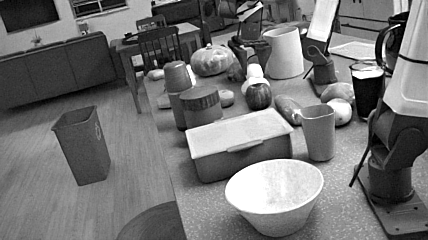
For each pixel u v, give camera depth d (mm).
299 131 914
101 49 5391
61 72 5356
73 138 2819
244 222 639
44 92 5376
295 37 1272
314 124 727
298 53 1290
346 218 594
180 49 3860
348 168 723
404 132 536
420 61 513
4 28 8110
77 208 2659
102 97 5354
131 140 3633
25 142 4237
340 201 637
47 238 2386
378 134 588
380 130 575
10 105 5318
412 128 538
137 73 6319
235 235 613
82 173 2925
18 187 3177
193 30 4179
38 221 2600
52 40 8409
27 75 5256
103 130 4062
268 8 7453
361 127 866
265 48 1178
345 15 3640
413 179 648
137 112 4322
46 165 3496
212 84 1435
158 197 2577
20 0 7966
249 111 1102
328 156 757
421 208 561
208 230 639
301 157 799
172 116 1200
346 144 809
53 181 3147
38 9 8099
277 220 545
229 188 619
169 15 5492
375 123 596
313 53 1110
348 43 1532
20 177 3363
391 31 938
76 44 5293
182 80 1010
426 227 523
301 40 1507
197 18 5670
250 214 547
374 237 543
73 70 5384
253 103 1082
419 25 502
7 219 2711
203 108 902
